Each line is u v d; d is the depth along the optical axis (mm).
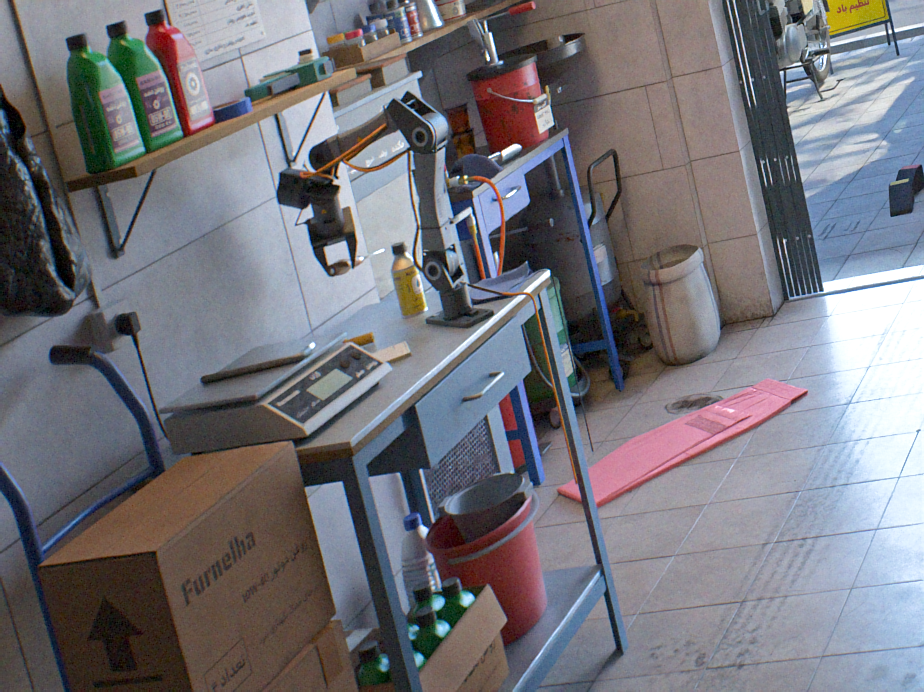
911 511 4203
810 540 4194
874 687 3443
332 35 5119
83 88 2980
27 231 2821
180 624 2541
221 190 3461
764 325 6014
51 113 3017
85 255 2979
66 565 2562
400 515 3922
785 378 5407
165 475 2857
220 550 2651
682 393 5533
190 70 3245
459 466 4799
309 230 3576
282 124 3686
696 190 6067
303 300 3677
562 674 3856
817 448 4765
